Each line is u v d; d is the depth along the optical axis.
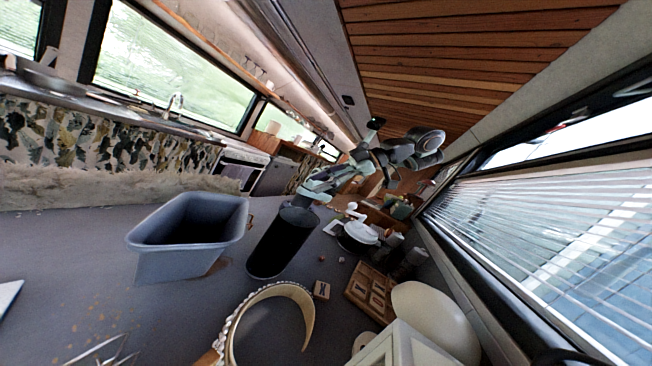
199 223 0.348
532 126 0.533
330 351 0.227
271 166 1.739
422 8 0.420
